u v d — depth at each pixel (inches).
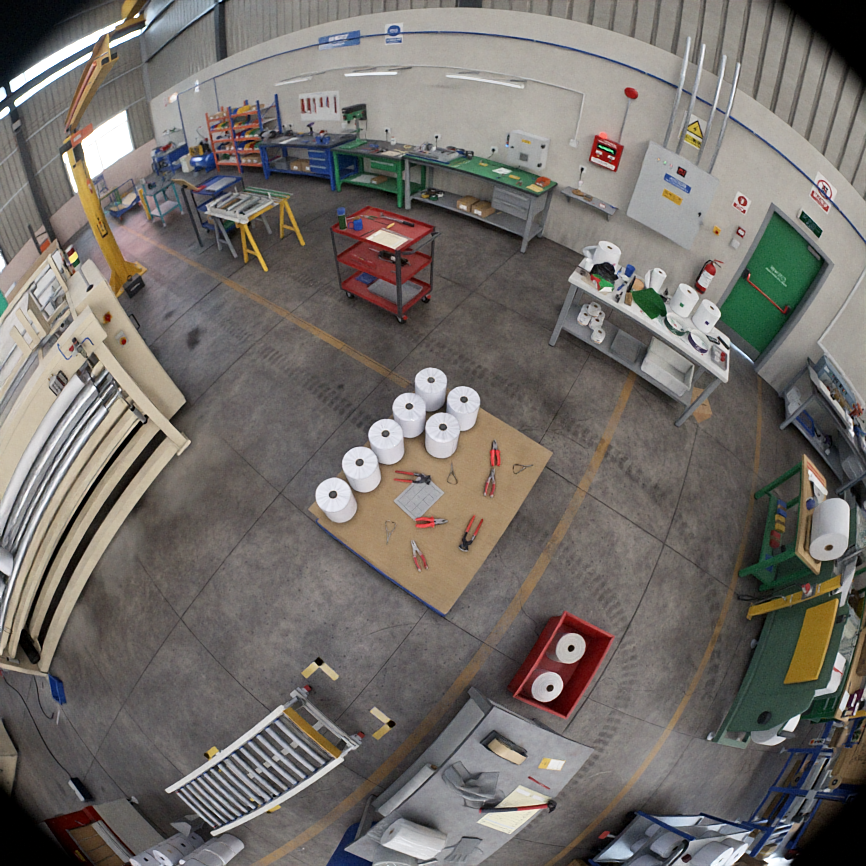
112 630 71.33
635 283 100.50
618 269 106.26
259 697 71.05
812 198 50.53
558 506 100.26
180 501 95.70
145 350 83.11
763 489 96.43
